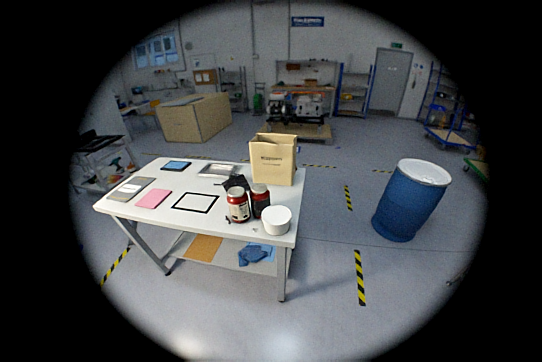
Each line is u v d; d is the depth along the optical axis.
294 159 1.008
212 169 1.144
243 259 1.333
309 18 4.296
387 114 5.536
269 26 4.593
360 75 5.007
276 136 0.974
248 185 0.972
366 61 4.736
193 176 1.088
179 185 1.011
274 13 4.342
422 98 4.994
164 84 6.091
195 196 0.927
